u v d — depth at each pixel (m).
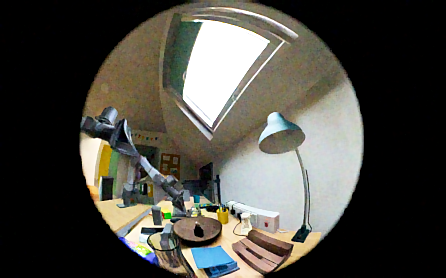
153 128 2.137
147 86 0.961
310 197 0.169
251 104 0.460
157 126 2.085
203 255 0.088
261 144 0.251
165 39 0.377
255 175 0.492
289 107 0.322
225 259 0.078
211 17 0.179
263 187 0.414
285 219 0.223
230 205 0.527
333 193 0.082
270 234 0.191
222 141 0.856
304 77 0.195
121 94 0.802
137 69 0.603
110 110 0.116
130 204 0.278
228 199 0.726
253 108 0.468
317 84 0.163
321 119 0.178
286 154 0.329
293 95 0.282
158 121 1.897
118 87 0.637
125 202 0.245
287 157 0.322
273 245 0.092
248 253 0.099
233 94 0.524
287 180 0.296
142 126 1.934
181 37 0.383
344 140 0.084
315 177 0.179
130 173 0.364
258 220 0.289
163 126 2.136
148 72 0.747
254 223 0.294
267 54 0.273
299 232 0.107
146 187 1.504
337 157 0.107
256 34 0.202
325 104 0.151
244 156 0.622
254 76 0.422
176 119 1.297
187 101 0.958
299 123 0.277
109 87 0.479
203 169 0.833
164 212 0.371
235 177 0.687
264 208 0.360
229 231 0.289
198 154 1.578
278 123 0.170
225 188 0.812
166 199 0.759
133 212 0.223
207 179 0.675
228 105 0.664
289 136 0.222
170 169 2.111
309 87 0.204
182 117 1.109
